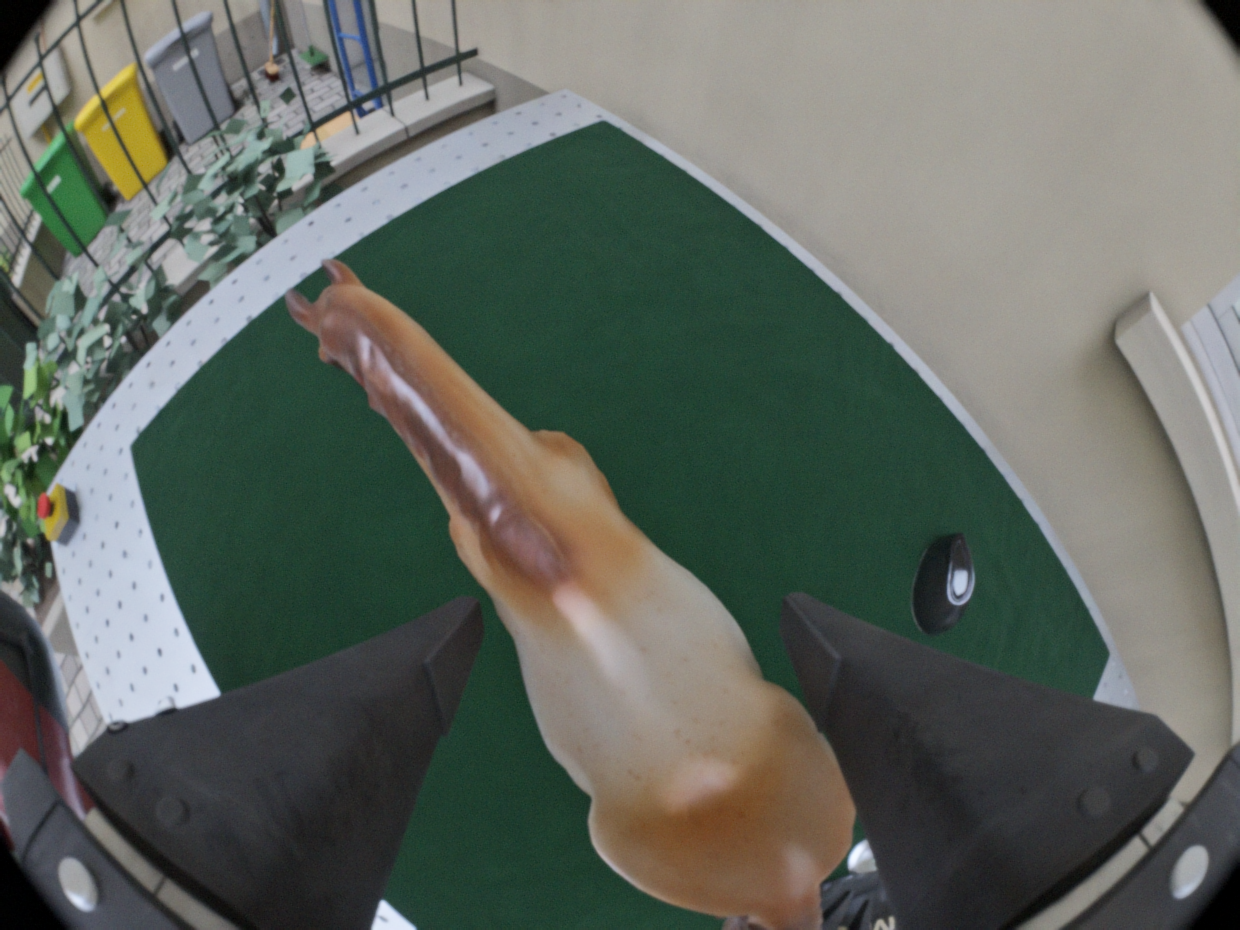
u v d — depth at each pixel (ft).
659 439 1.745
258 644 1.323
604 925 1.123
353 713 0.168
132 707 1.074
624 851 0.223
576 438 1.714
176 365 1.632
